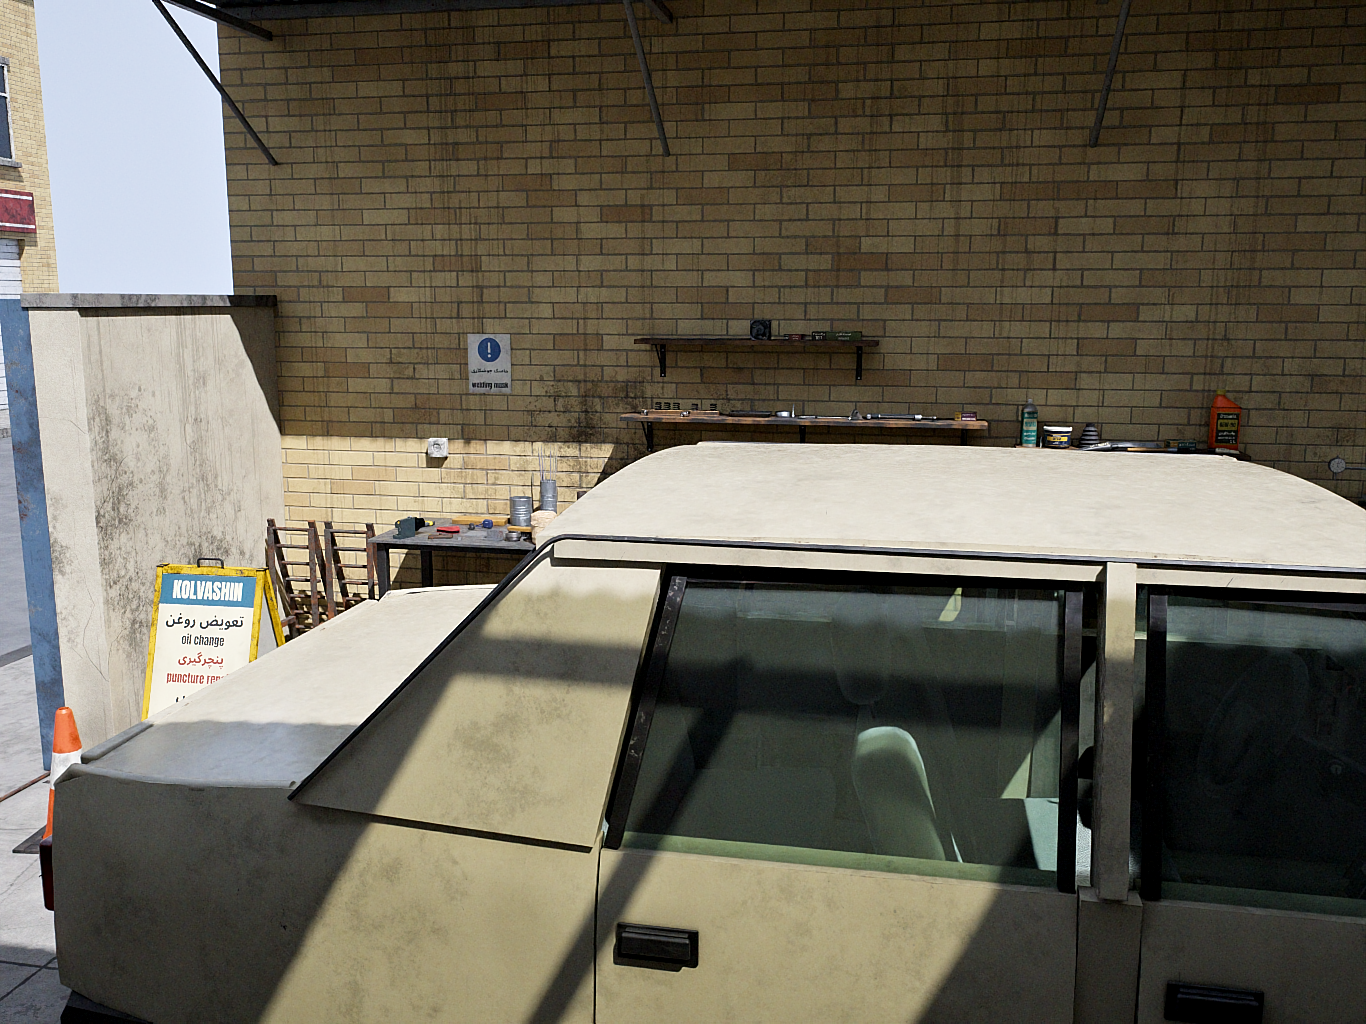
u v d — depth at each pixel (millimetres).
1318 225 4478
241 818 1988
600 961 1862
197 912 2002
